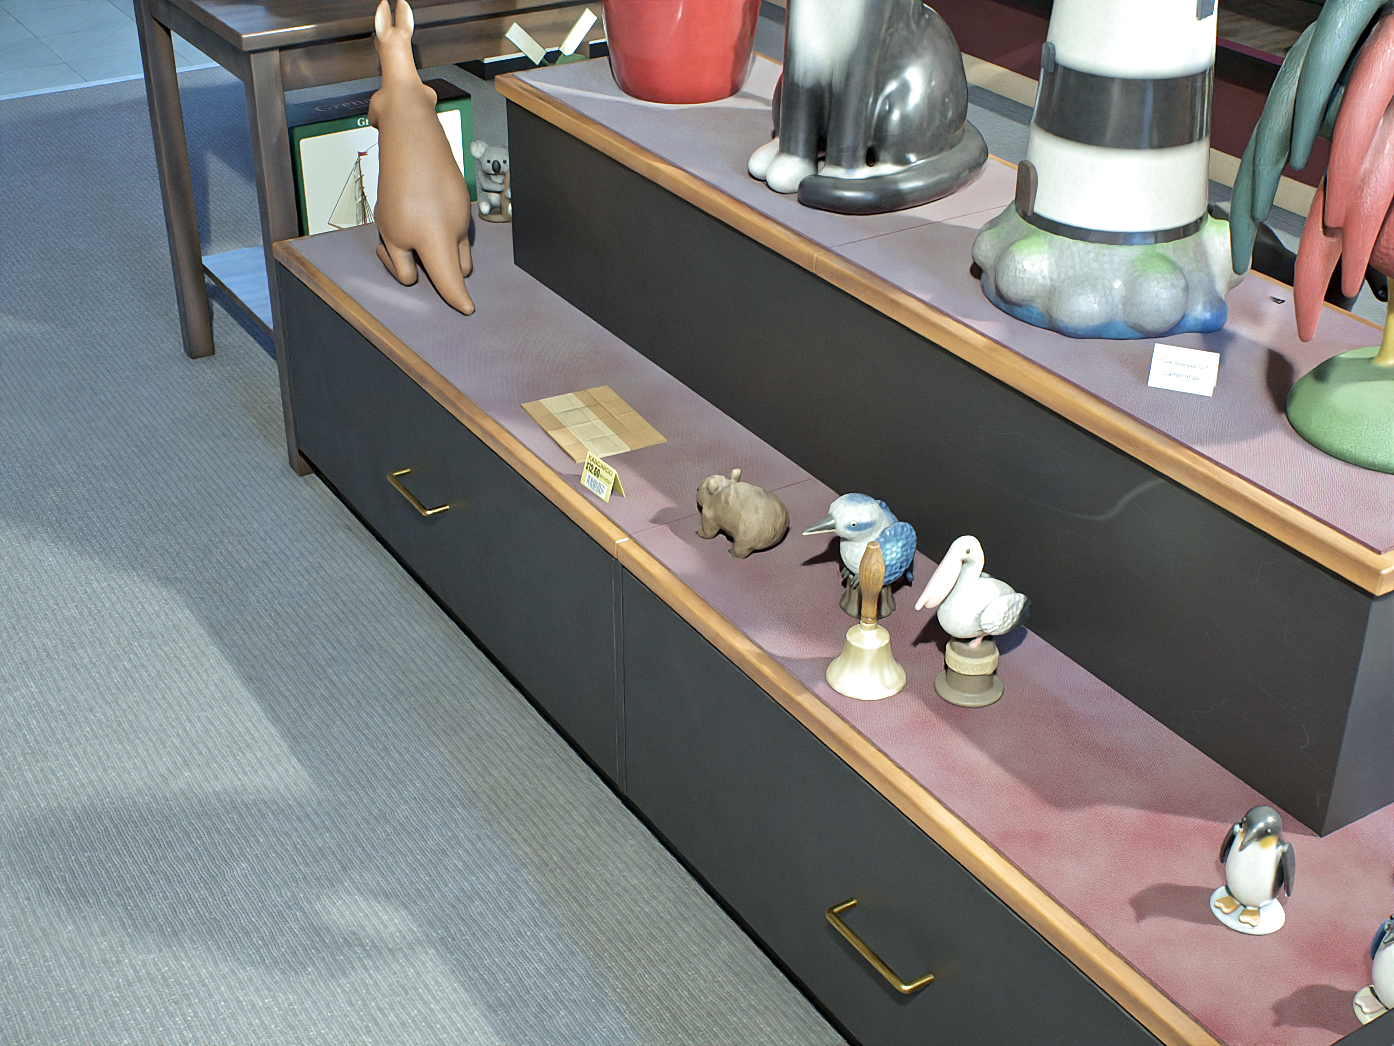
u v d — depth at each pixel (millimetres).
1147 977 1572
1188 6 1839
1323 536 1616
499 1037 2133
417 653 2802
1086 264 1934
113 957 2242
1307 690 1693
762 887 2104
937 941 1810
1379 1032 1190
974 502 2049
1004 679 1945
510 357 2618
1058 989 1655
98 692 2713
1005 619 1859
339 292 2824
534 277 2860
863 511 1977
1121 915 1636
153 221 4329
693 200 2369
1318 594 1650
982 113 5039
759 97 2664
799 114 2283
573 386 2539
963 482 2056
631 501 2267
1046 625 1997
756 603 2070
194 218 3560
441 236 2759
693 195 2365
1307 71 1451
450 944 2263
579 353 2630
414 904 2325
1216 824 1744
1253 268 2253
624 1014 2164
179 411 3491
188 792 2514
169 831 2444
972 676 1896
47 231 4272
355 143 3337
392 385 2698
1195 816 1754
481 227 3046
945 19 5317
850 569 2024
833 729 1877
